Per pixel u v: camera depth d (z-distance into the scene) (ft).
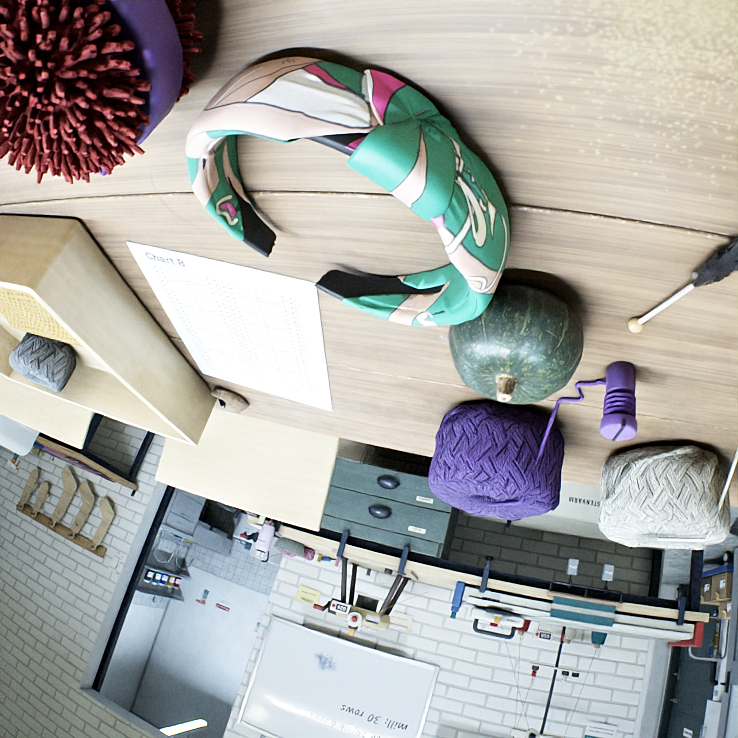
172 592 18.749
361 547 6.282
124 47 0.376
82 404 1.864
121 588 8.494
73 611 8.144
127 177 0.832
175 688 16.517
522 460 1.074
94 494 9.500
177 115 0.672
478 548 7.685
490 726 6.153
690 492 1.007
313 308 1.061
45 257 0.937
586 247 0.686
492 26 0.447
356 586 7.711
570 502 6.240
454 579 5.732
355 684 6.812
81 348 1.787
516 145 0.575
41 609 8.246
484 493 1.141
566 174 0.587
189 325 1.326
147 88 0.423
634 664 6.180
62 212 0.994
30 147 0.426
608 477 1.220
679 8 0.358
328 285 0.878
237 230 0.782
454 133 0.559
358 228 0.804
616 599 5.280
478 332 0.751
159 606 17.928
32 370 1.661
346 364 1.264
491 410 1.166
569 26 0.419
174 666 17.019
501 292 0.751
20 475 10.113
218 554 19.357
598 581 6.993
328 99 0.490
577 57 0.446
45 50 0.344
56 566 8.719
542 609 5.333
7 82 0.361
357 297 0.876
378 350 1.151
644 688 5.941
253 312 1.154
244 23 0.513
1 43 0.320
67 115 0.399
